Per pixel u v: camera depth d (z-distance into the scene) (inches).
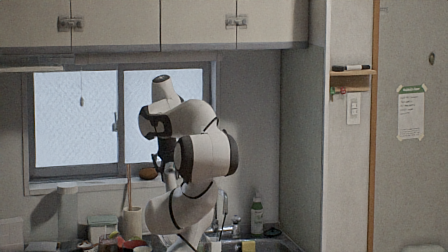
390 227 168.60
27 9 125.09
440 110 168.78
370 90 158.47
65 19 126.73
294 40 138.09
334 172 158.29
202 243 133.09
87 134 148.69
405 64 165.26
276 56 152.02
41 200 142.68
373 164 159.93
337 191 158.94
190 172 103.70
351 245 161.18
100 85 148.34
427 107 167.83
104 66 147.88
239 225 150.92
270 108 152.87
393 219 168.58
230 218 153.12
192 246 115.23
